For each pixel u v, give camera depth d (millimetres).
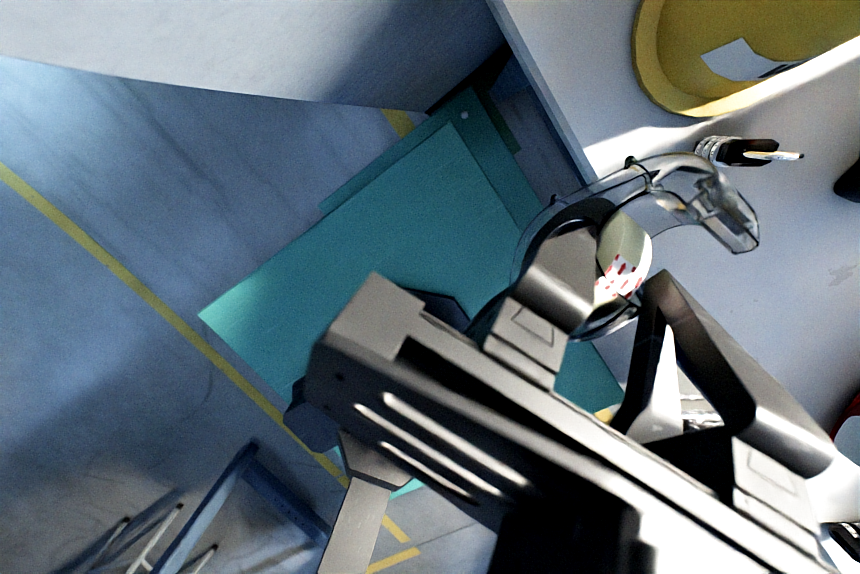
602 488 66
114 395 1560
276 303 524
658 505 66
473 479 97
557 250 115
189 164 1149
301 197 1156
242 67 180
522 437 68
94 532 1927
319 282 504
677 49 200
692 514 89
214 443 1624
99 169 1183
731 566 65
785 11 152
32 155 1187
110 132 1135
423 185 440
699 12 183
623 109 233
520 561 84
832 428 308
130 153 1154
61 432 1668
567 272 106
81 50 118
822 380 293
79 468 1751
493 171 1060
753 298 272
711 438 106
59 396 1585
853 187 228
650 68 217
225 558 1938
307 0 169
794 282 265
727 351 119
